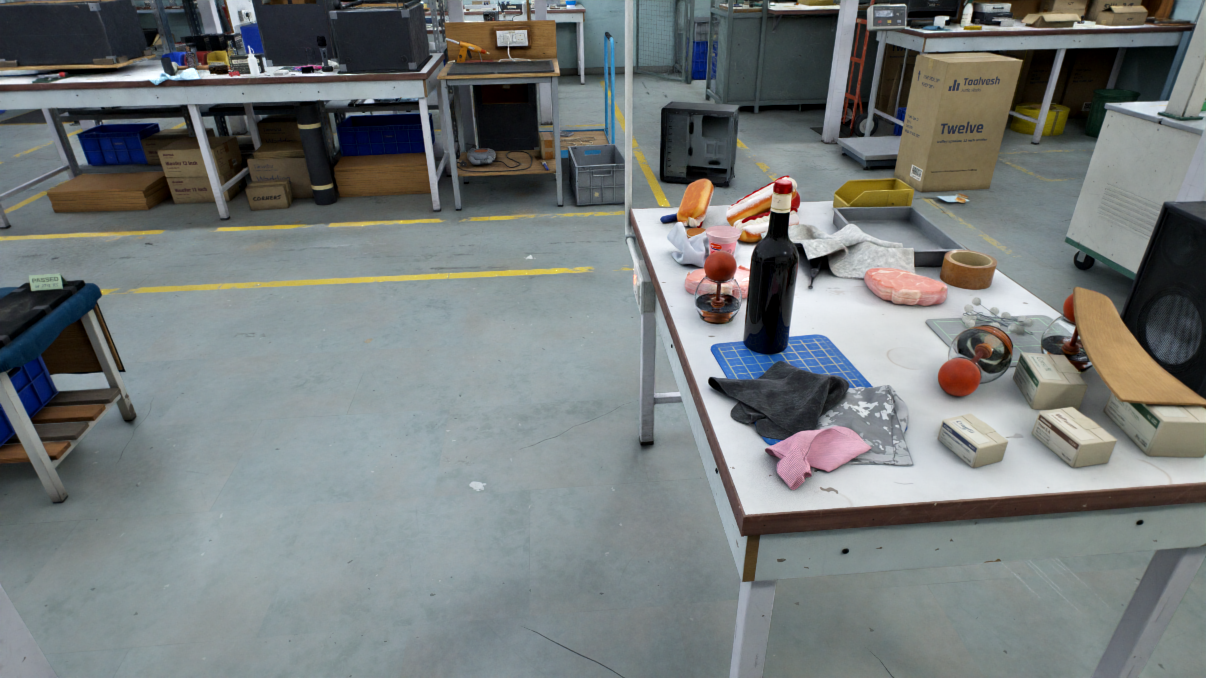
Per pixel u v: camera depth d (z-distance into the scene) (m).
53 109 4.573
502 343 2.825
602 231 3.926
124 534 1.921
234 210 4.335
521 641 1.607
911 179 4.564
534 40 4.390
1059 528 0.954
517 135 4.748
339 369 2.666
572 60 8.707
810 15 6.259
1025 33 5.035
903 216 1.791
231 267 3.547
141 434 2.321
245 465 2.173
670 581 1.753
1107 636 1.598
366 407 2.441
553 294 3.219
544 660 1.563
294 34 4.069
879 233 1.721
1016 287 1.451
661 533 1.897
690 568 1.789
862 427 1.012
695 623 1.643
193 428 2.347
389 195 4.559
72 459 2.211
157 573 1.798
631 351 2.755
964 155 4.380
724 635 1.614
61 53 3.834
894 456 0.970
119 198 4.325
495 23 4.325
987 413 1.064
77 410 2.196
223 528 1.936
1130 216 2.991
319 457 2.203
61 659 1.582
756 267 1.158
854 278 1.498
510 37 4.288
